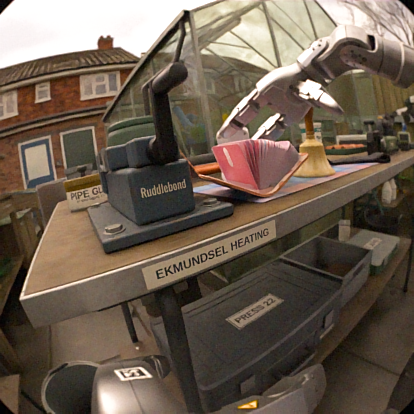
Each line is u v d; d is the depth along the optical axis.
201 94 1.147
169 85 0.154
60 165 5.832
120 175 0.226
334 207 0.288
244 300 0.662
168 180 0.217
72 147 5.943
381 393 0.519
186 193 0.228
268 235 0.227
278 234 0.234
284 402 0.079
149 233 0.204
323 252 1.001
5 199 1.476
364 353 0.750
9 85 6.451
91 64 8.145
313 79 0.288
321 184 0.329
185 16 1.054
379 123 0.615
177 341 0.257
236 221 0.226
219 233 0.203
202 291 1.545
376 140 0.563
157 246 0.192
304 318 0.531
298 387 0.086
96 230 0.225
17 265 1.495
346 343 0.847
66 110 8.287
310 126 0.388
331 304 0.581
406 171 2.463
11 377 0.470
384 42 0.193
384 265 0.848
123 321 1.292
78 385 0.645
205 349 0.492
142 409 0.063
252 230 0.215
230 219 0.235
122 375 0.086
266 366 0.462
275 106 0.334
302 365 0.481
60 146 5.754
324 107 0.247
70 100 8.294
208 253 0.194
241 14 2.182
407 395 0.183
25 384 0.704
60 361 0.922
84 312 0.147
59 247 0.220
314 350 0.517
